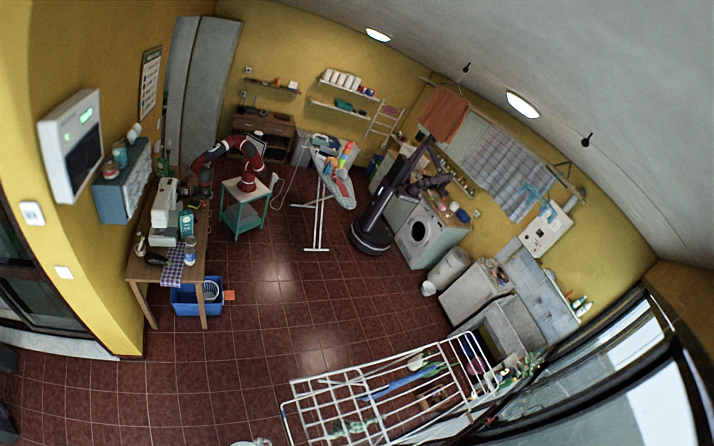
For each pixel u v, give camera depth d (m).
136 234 1.264
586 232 1.949
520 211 1.212
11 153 0.212
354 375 2.080
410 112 4.391
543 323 2.301
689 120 0.141
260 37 2.608
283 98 3.465
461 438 1.034
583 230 1.980
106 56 0.492
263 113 3.362
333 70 3.229
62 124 0.326
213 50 2.003
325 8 1.837
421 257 3.345
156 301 1.694
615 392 0.459
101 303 0.799
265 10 2.324
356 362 2.185
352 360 2.184
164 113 2.362
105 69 0.528
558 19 0.285
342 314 2.512
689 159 0.207
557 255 2.242
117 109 0.769
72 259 0.573
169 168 1.793
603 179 1.365
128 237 1.219
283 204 3.317
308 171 4.199
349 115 4.096
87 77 0.428
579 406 0.585
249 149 1.697
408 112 4.403
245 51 2.684
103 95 0.592
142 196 1.464
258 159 1.856
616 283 1.616
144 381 1.230
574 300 2.018
